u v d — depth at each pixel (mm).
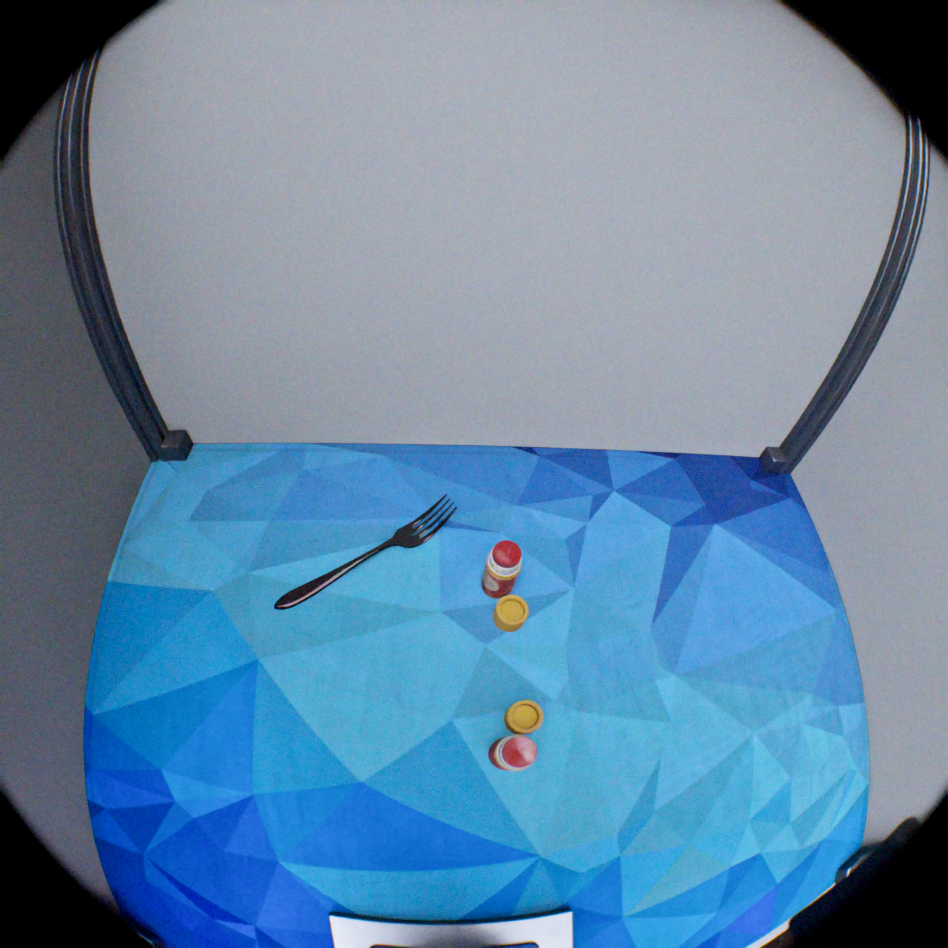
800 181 207
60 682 189
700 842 208
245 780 228
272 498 401
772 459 475
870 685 271
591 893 187
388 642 325
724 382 403
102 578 299
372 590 353
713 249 283
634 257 297
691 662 326
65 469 248
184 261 262
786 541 420
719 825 217
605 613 356
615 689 311
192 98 145
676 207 257
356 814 229
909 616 238
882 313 267
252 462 427
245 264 279
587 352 376
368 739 271
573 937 153
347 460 441
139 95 114
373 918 161
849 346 334
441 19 138
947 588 182
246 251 270
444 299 328
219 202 230
